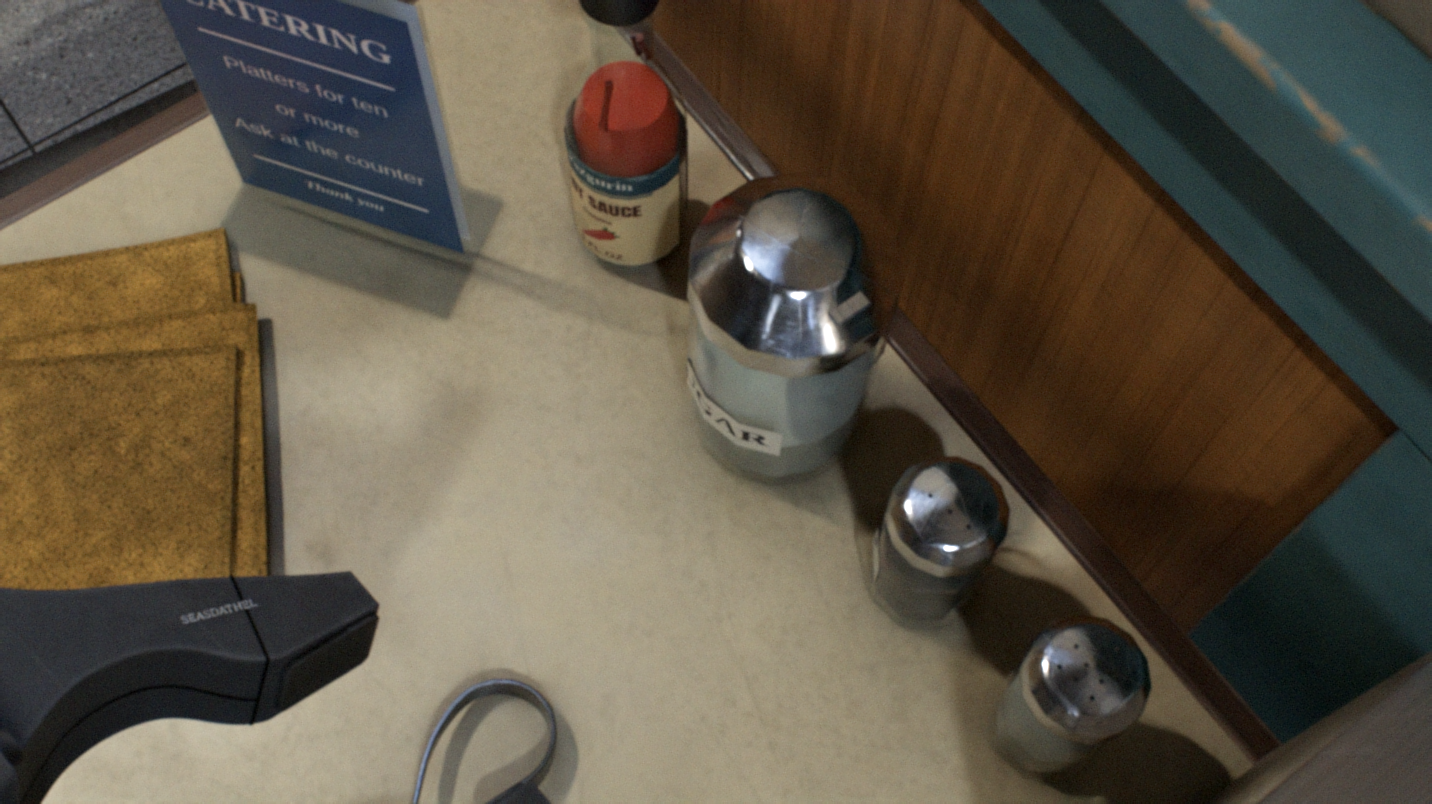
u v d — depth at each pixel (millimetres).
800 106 720
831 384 599
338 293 654
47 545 590
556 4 716
